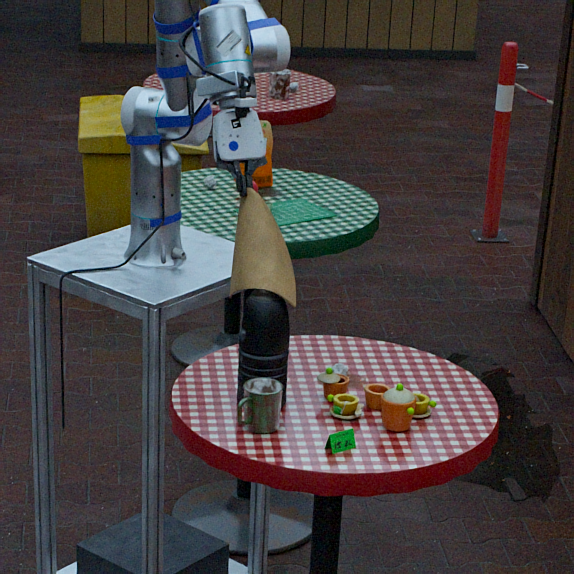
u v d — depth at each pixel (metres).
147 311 3.766
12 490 5.183
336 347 3.659
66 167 8.372
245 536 4.926
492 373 6.198
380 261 7.284
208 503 5.098
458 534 5.047
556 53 11.320
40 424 4.177
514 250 7.500
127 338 6.354
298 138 9.060
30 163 8.408
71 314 6.554
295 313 6.670
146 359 3.823
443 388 3.480
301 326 6.543
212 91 3.225
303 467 3.115
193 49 3.325
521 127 9.481
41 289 4.007
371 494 3.123
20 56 10.545
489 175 7.500
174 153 3.890
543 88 10.372
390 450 3.197
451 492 5.301
